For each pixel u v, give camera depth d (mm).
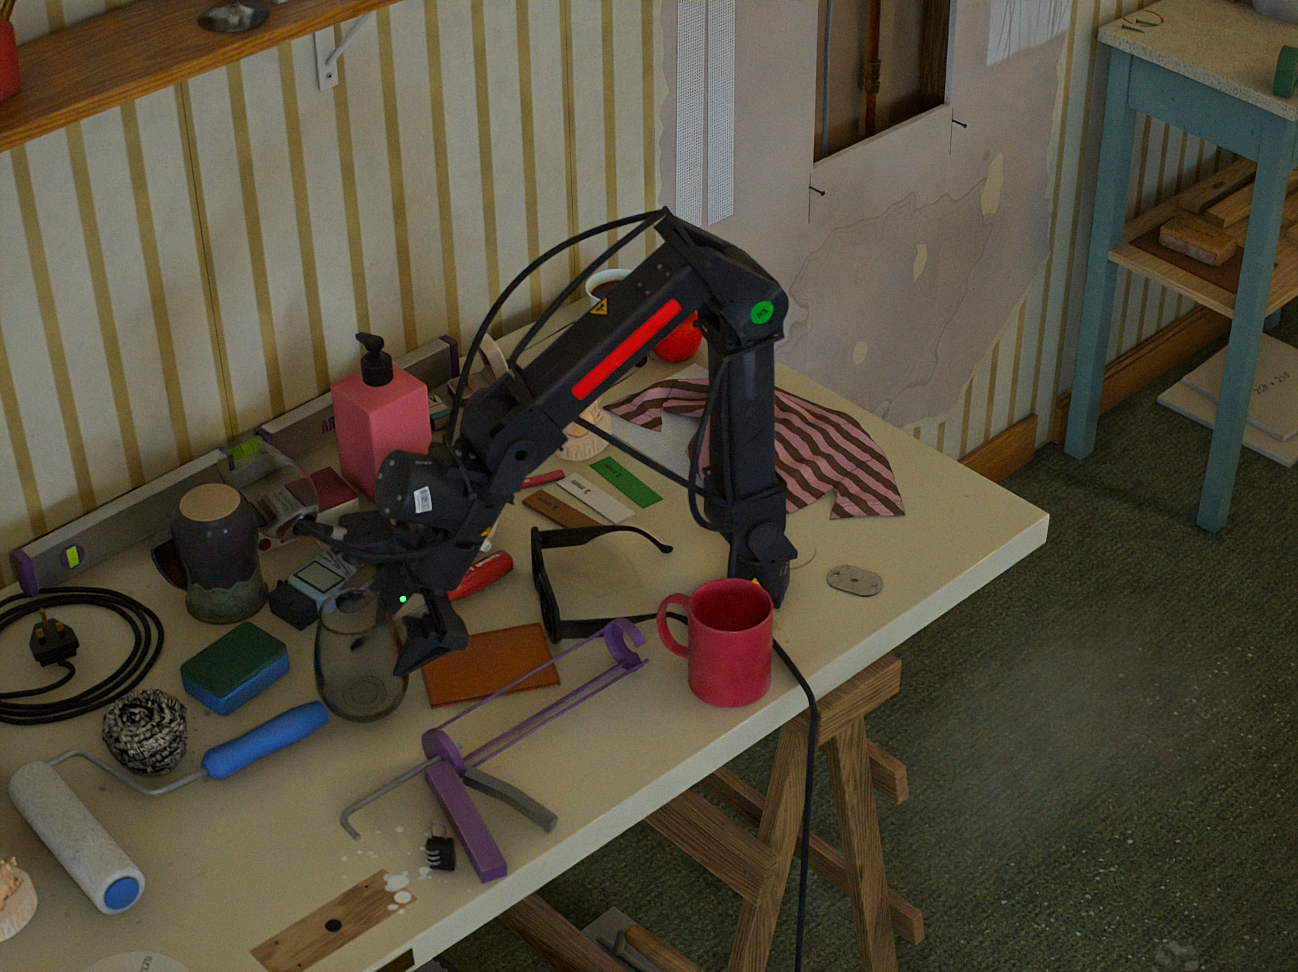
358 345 2368
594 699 1965
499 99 2343
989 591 3325
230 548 2003
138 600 2089
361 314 2349
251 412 2297
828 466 2252
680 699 1963
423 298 2407
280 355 2289
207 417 2254
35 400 2072
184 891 1766
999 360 3401
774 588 2057
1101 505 3504
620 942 2693
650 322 1798
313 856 1802
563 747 1912
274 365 2290
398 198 2306
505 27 2297
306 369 2327
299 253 2240
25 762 1896
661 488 2232
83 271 2042
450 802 1815
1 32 1718
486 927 2767
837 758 2194
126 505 2133
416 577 1863
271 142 2139
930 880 2823
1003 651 3207
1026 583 3340
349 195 2252
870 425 2321
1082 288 3492
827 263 2937
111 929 1728
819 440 2284
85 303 2063
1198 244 3291
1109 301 3421
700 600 1953
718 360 1890
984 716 3089
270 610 2075
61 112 1729
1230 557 3384
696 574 2114
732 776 2634
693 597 1936
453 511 1808
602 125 2483
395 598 1949
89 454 2157
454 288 2436
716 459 1974
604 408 2353
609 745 1914
